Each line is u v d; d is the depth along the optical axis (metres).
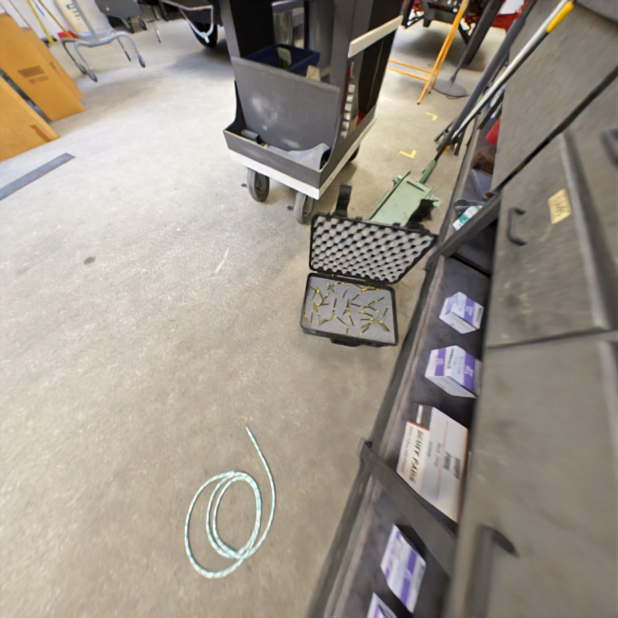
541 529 0.167
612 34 0.414
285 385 0.719
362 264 0.687
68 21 2.654
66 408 0.650
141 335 0.778
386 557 0.434
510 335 0.301
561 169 0.373
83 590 0.471
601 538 0.136
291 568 0.510
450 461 0.443
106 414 0.649
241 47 0.757
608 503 0.141
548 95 0.580
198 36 2.483
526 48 0.874
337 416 0.681
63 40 1.814
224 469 0.600
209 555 0.514
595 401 0.176
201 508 0.556
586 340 0.212
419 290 0.941
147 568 0.496
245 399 0.692
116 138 1.458
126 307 0.830
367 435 0.658
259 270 0.950
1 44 1.206
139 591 0.477
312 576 0.505
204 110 1.733
